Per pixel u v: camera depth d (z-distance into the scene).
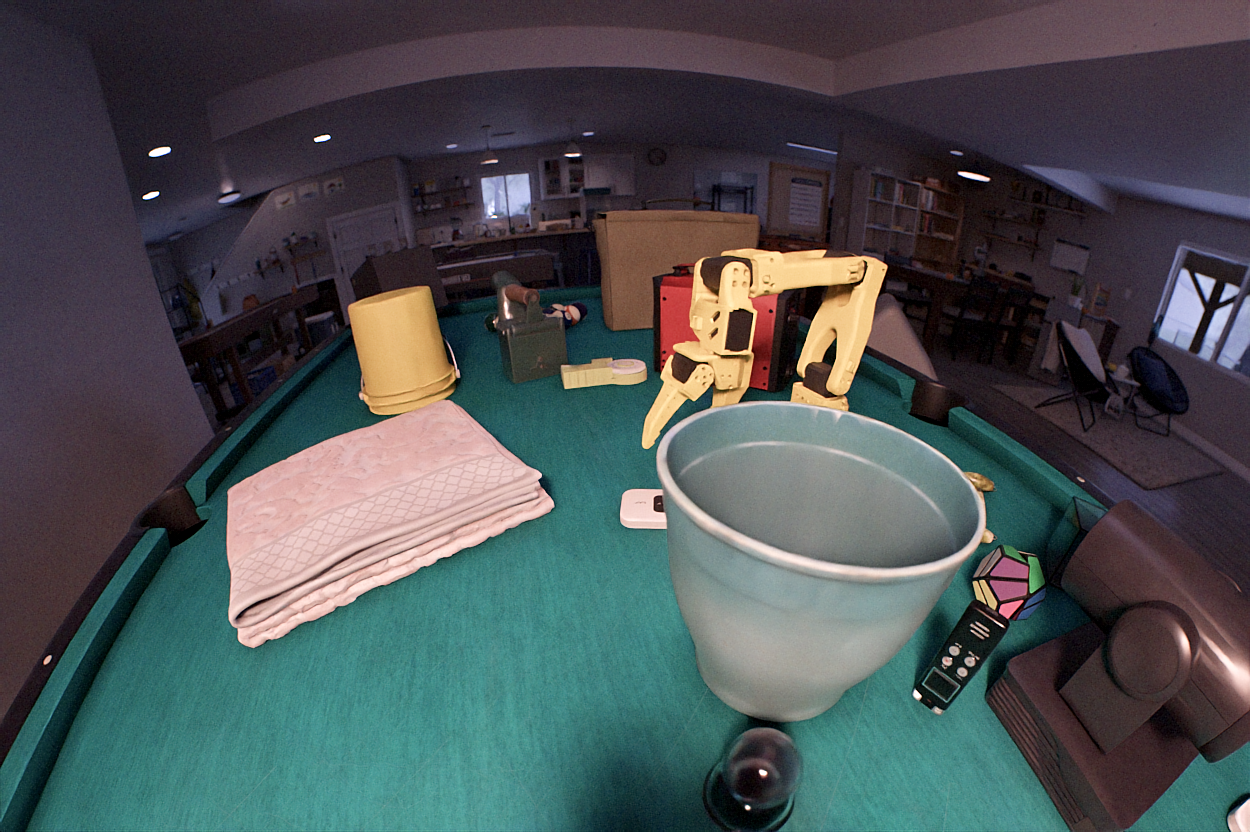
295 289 4.001
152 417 1.360
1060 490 0.467
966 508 0.221
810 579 0.183
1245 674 0.120
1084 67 0.774
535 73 1.903
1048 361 2.794
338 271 5.314
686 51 1.852
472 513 0.444
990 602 0.343
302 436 0.728
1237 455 2.284
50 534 0.844
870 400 0.744
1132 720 0.179
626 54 1.831
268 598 0.353
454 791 0.273
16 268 0.599
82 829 0.205
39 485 0.800
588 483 0.542
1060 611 0.358
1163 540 0.180
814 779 0.271
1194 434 2.705
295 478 0.507
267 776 0.270
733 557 0.199
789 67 1.957
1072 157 1.763
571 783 0.278
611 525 0.479
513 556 0.447
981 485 0.510
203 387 4.463
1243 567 1.374
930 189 4.322
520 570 0.432
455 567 0.438
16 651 0.675
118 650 0.352
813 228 4.890
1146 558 0.184
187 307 5.431
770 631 0.215
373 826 0.251
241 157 2.533
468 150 5.194
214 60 1.018
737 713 0.312
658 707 0.319
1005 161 2.517
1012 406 2.817
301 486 0.496
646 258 0.988
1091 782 0.196
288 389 0.853
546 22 1.573
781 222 4.796
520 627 0.379
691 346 0.381
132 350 1.198
